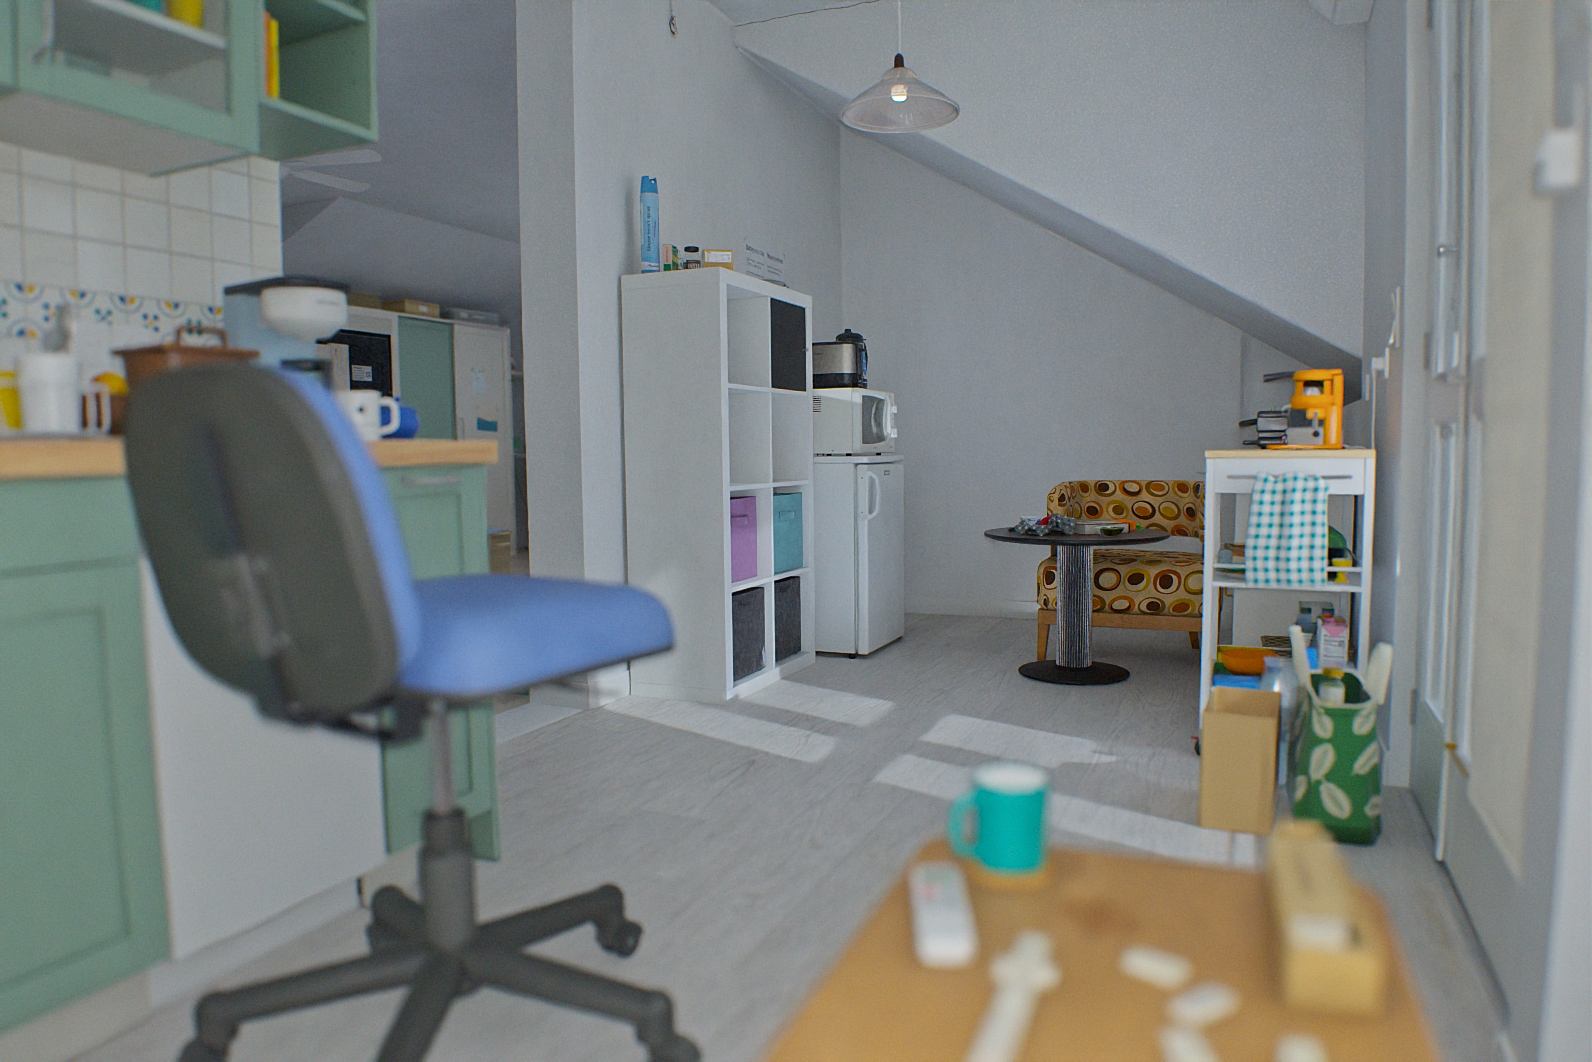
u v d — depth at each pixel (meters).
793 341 4.035
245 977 1.706
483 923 1.554
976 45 3.955
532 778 2.792
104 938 1.435
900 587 4.695
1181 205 3.705
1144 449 5.023
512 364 9.403
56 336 1.543
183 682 1.547
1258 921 0.974
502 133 5.216
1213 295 4.057
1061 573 3.945
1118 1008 0.827
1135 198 3.768
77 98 1.611
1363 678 2.700
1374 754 2.197
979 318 5.300
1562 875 1.145
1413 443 2.530
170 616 1.349
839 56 4.183
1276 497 2.707
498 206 6.777
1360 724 2.196
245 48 1.891
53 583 1.360
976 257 5.280
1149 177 3.742
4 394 1.501
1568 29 1.154
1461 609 2.015
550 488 3.532
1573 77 1.144
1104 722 3.290
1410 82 2.464
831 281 5.447
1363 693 2.423
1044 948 0.916
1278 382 4.753
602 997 1.408
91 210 1.947
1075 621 3.922
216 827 1.601
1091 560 3.926
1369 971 0.801
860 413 4.273
